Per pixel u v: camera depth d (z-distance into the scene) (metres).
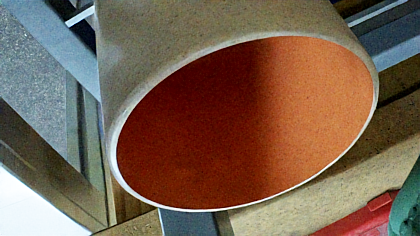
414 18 0.235
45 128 1.433
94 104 0.439
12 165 0.233
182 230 0.207
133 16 0.106
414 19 0.235
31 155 0.265
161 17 0.098
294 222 0.279
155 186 0.136
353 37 0.100
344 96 0.137
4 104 0.252
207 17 0.092
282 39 0.175
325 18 0.097
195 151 0.160
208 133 0.167
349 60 0.127
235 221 0.252
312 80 0.155
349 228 0.291
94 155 0.398
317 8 0.099
